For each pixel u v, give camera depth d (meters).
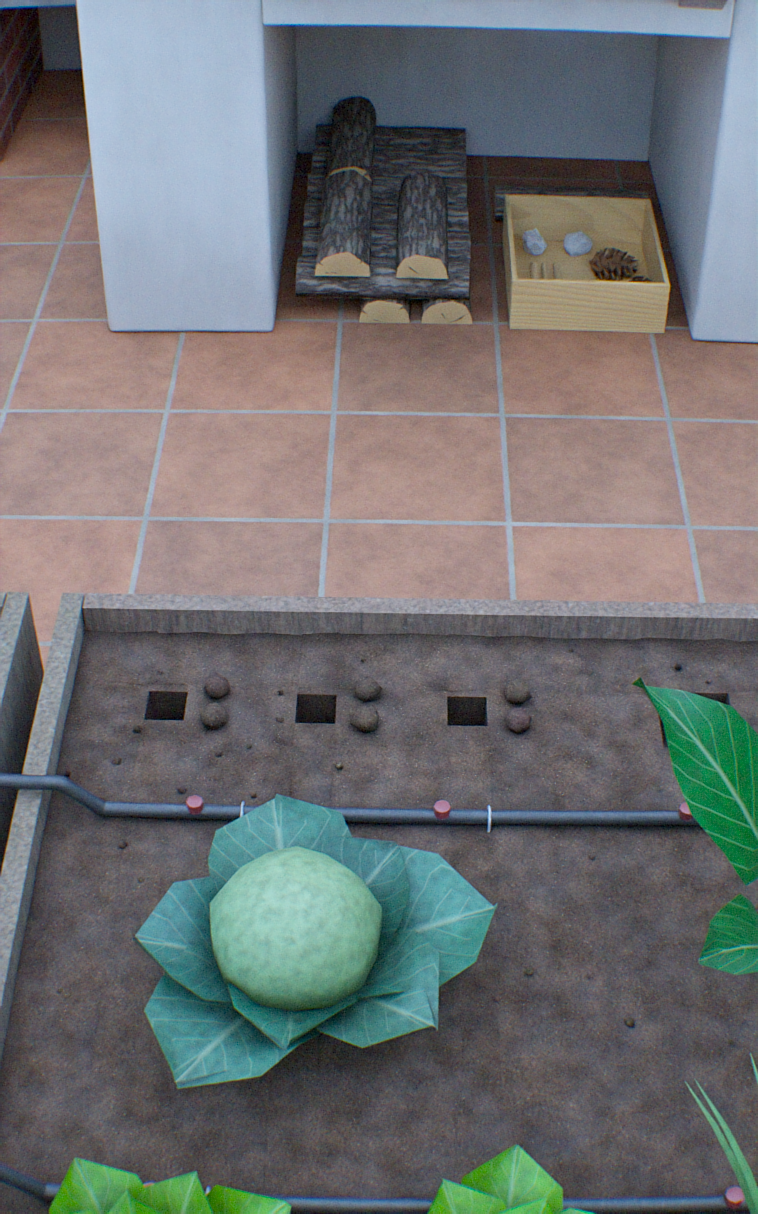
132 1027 1.546
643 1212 1.393
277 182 3.121
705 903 1.658
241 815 1.726
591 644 1.943
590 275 3.288
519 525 2.718
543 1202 1.290
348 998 1.478
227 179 2.899
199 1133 1.461
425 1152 1.451
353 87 3.564
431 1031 1.551
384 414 2.940
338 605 1.938
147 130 2.830
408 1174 1.434
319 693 1.880
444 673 1.907
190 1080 1.416
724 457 2.861
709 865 1.701
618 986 1.586
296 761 1.806
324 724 1.845
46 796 1.742
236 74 2.756
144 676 1.895
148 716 1.878
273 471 2.817
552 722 1.851
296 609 1.932
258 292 3.063
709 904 1.658
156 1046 1.532
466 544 2.682
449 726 1.844
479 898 1.581
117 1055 1.522
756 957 1.339
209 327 3.117
